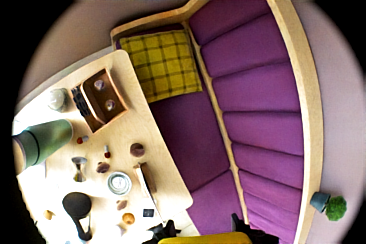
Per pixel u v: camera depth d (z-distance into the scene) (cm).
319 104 48.3
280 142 66.1
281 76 51.7
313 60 45.6
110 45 89.8
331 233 58.9
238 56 64.4
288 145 62.5
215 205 110.9
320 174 59.5
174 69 72.6
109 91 47.3
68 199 41.1
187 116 92.1
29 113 34.7
